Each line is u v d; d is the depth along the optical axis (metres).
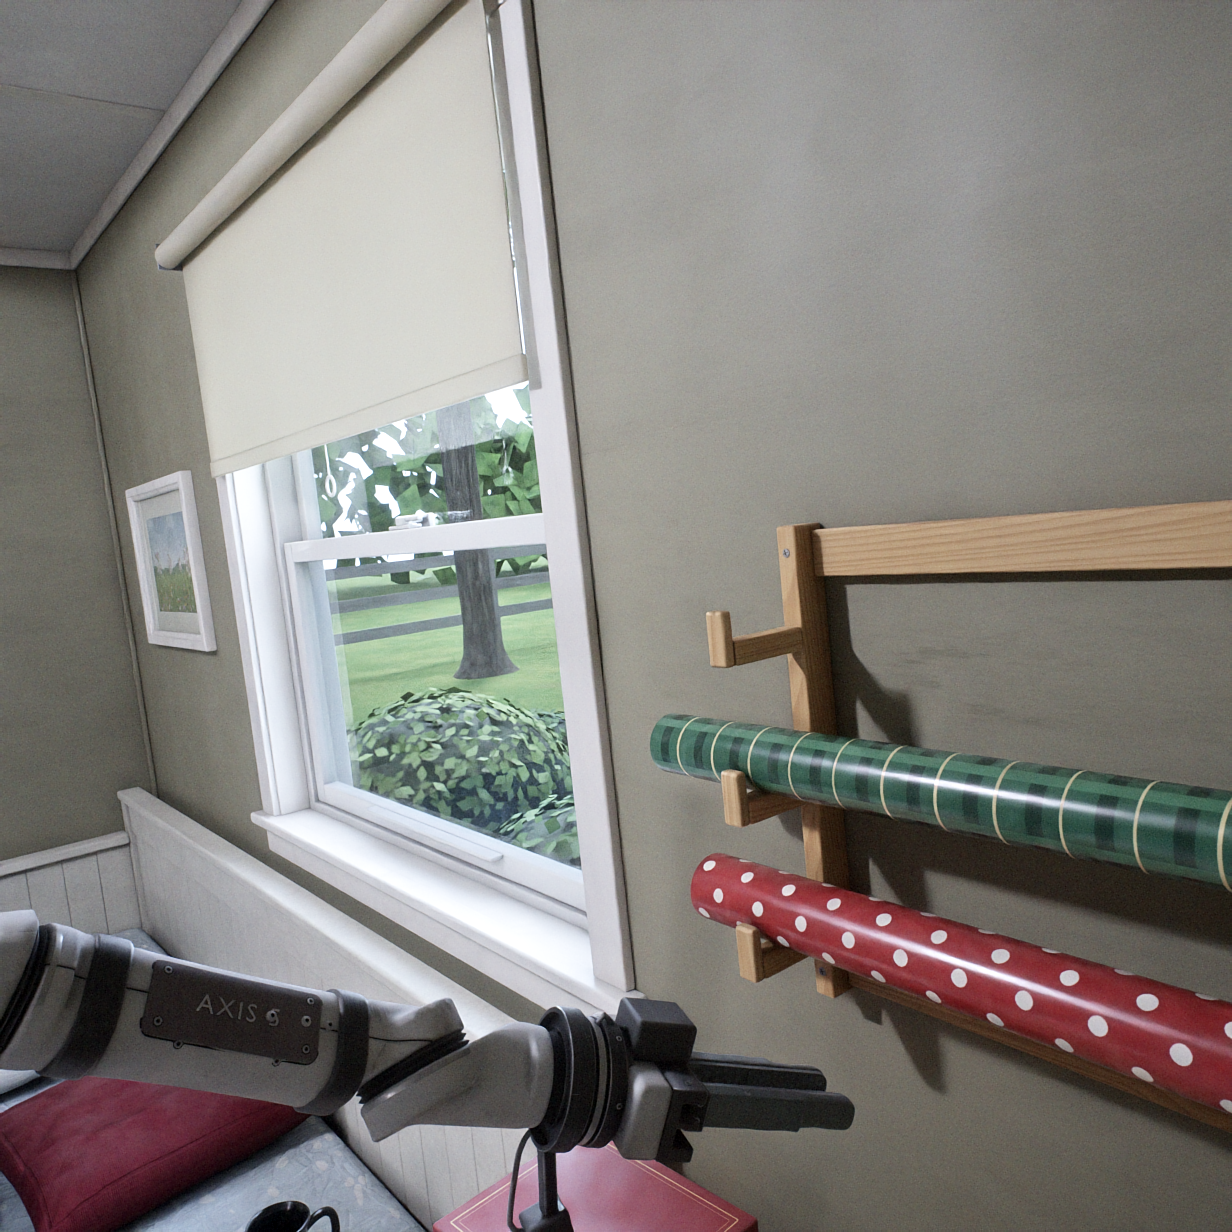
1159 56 0.532
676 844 0.946
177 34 1.505
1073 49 0.565
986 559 0.635
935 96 0.633
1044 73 0.579
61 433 2.472
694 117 0.796
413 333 1.145
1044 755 0.639
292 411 1.460
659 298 0.857
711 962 0.931
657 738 0.788
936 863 0.716
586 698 1.006
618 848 1.016
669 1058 0.537
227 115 1.561
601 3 0.861
